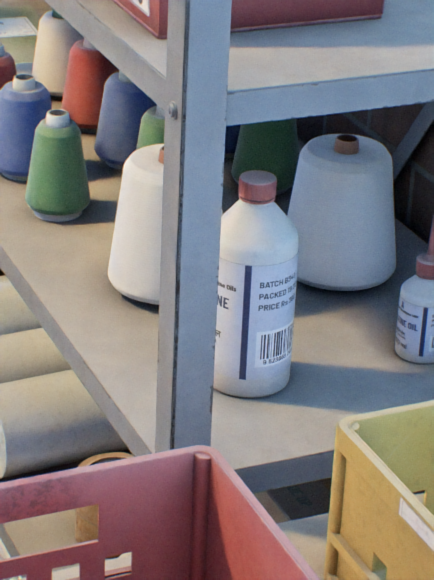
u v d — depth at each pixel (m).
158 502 1.409
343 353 1.854
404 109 2.154
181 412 1.580
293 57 1.545
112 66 2.356
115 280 1.933
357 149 1.948
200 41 1.425
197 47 1.426
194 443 1.601
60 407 2.304
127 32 1.588
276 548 1.298
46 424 2.292
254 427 1.710
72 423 2.307
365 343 1.876
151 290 1.905
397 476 1.502
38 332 2.453
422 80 1.536
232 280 1.703
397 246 2.102
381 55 1.560
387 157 1.945
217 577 1.423
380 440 1.476
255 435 1.697
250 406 1.746
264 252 1.686
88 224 2.122
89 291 1.960
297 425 1.717
